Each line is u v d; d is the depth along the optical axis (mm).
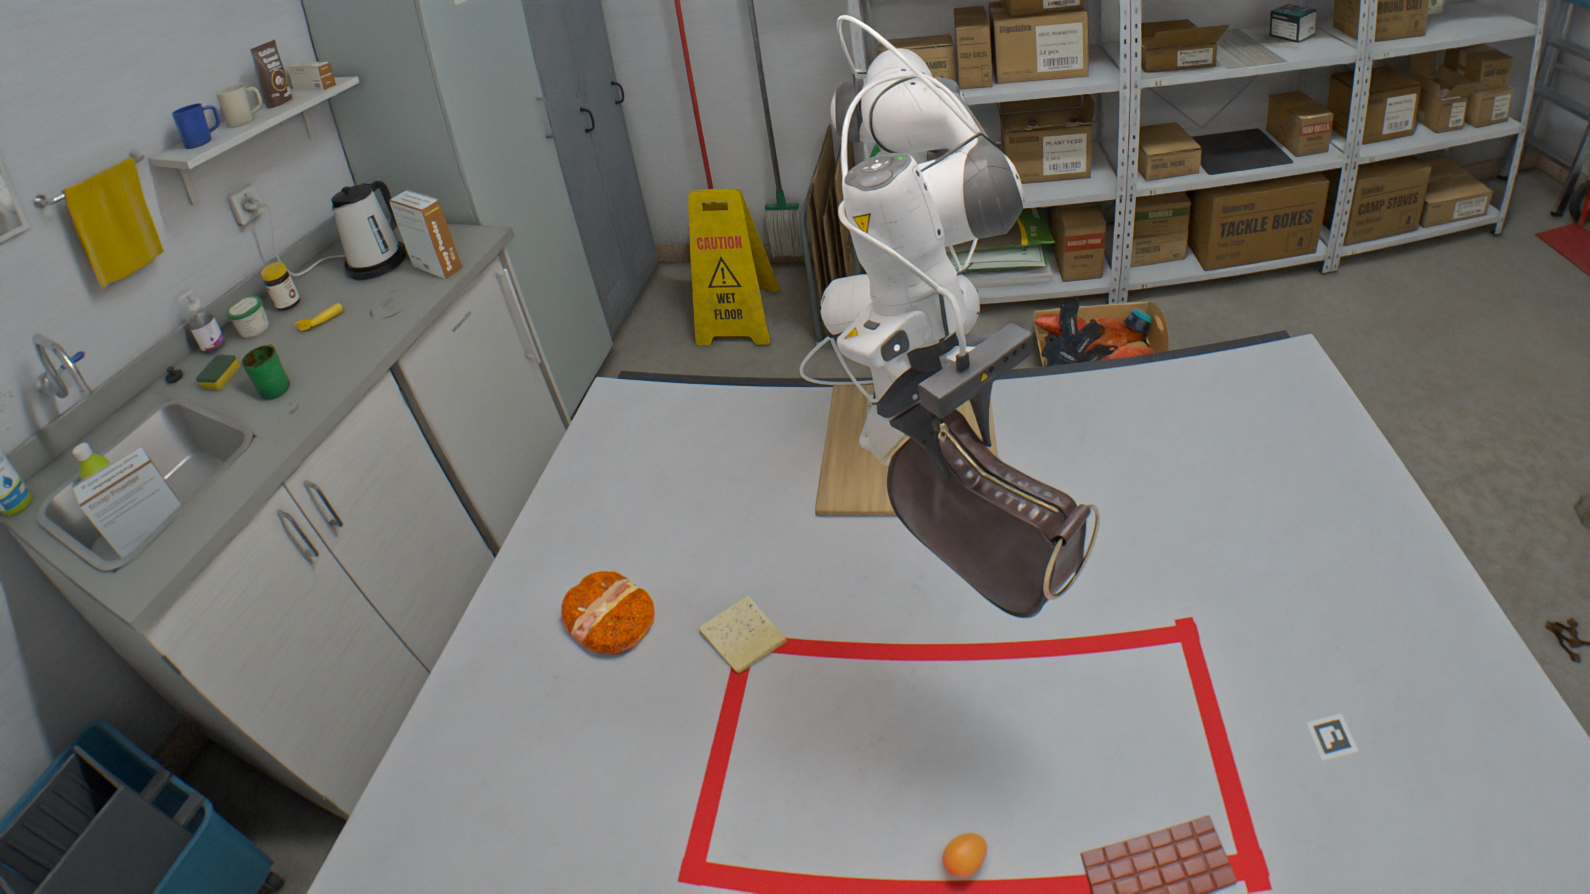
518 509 1595
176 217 1267
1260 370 1089
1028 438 1087
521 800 517
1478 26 1942
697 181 2997
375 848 428
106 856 408
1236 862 359
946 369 570
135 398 1014
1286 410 975
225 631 688
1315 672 529
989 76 2275
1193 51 2126
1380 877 296
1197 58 2128
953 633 740
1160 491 899
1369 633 546
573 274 2294
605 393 1346
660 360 2424
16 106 911
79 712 646
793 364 2337
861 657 723
